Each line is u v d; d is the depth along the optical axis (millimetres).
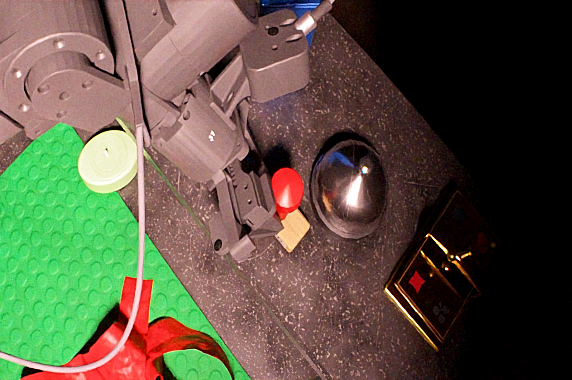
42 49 192
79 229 595
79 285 580
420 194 468
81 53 211
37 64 200
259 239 442
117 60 241
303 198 455
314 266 442
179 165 329
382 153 473
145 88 261
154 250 599
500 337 446
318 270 442
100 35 210
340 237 442
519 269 463
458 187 475
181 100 288
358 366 427
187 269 601
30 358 556
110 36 244
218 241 349
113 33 243
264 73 290
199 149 315
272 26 305
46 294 574
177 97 285
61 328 567
